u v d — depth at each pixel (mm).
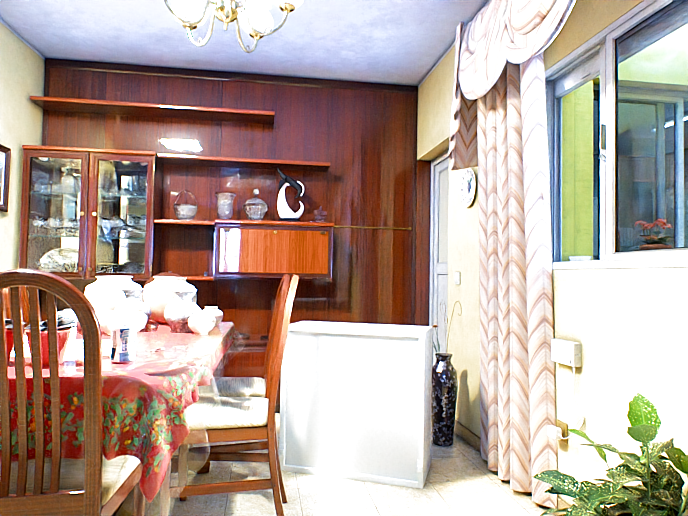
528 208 2384
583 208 2568
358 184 4394
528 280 2378
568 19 2273
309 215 4322
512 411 2486
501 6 2346
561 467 2250
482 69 2497
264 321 4238
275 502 2036
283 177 4075
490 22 2494
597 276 2037
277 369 2056
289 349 2757
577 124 2577
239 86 4265
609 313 1962
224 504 2310
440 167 4300
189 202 4175
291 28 3495
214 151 4218
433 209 4425
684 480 1601
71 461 1506
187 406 1532
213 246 4194
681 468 1474
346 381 2663
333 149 4370
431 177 4465
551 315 2327
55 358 1233
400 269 4428
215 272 3858
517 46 2181
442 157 4201
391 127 4454
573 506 1453
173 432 1432
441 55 3879
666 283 1690
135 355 1638
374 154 4423
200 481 2561
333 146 4371
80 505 1270
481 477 2675
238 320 4206
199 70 4207
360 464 2627
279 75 4322
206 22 3432
